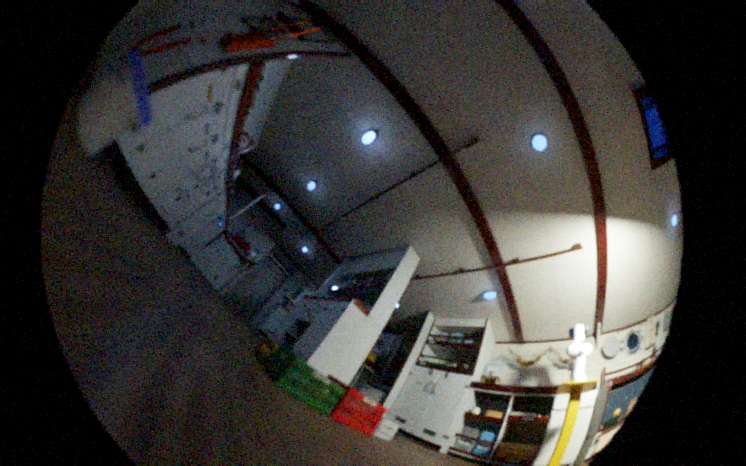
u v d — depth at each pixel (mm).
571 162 1035
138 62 200
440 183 1894
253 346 1277
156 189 967
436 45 1088
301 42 996
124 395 59
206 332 559
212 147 1198
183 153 968
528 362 1761
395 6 957
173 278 709
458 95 1289
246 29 740
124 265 266
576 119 805
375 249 3118
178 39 462
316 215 3426
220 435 147
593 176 914
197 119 839
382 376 3108
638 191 610
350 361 1682
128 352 118
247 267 4056
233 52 673
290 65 1681
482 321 2474
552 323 1774
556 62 653
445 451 1291
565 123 912
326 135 2202
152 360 160
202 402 189
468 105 1300
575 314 1508
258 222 5113
